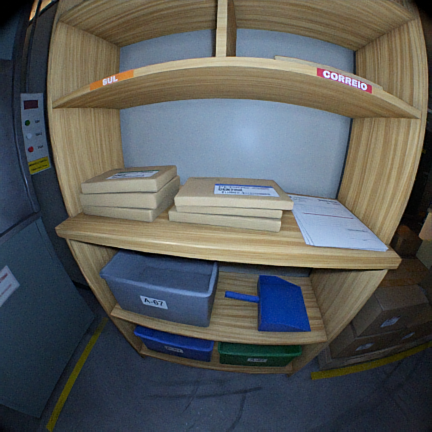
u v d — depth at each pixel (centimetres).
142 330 76.8
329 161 54.6
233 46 29.3
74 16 12.9
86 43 23.9
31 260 55.4
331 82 20.0
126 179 35.7
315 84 23.1
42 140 52.8
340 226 38.5
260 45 37.6
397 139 25.5
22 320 44.9
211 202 34.4
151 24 27.6
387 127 28.0
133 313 59.0
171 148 59.9
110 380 66.2
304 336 52.3
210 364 75.9
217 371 80.0
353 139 44.4
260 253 30.5
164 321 57.7
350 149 47.0
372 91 18.0
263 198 34.5
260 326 53.8
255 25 30.3
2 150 31.8
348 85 18.8
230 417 57.1
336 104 32.6
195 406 61.8
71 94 23.3
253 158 58.6
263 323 52.7
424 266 91.5
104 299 54.6
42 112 47.0
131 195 36.2
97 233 33.7
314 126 49.5
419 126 18.0
